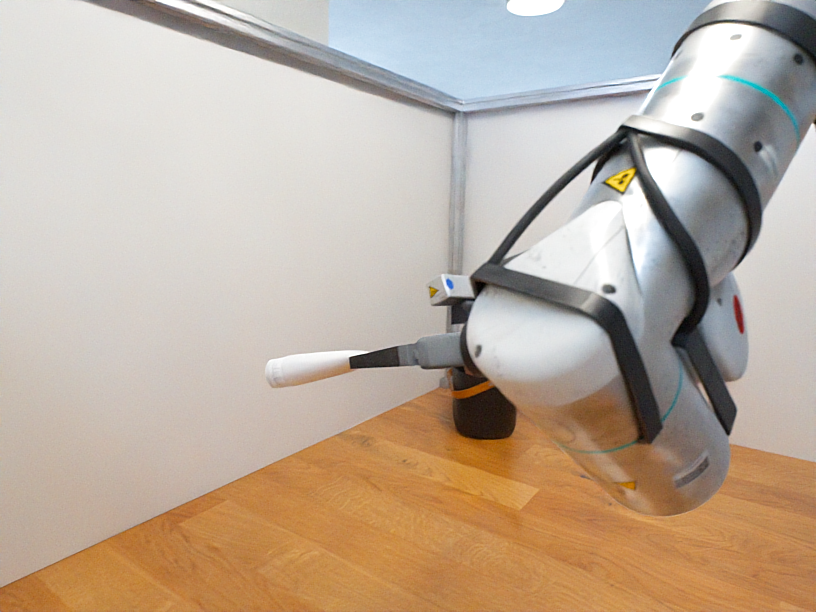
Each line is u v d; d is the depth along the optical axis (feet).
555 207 4.331
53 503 2.335
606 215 1.023
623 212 1.028
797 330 3.494
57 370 2.290
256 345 3.160
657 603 2.179
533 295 0.951
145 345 2.600
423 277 4.560
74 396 2.358
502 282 1.011
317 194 3.434
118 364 2.502
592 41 12.166
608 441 1.019
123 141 2.411
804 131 1.121
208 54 2.706
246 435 3.172
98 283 2.389
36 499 2.277
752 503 2.982
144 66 2.451
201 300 2.826
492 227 4.678
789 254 3.471
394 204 4.114
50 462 2.307
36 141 2.136
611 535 2.651
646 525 2.745
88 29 2.245
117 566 2.350
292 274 3.333
